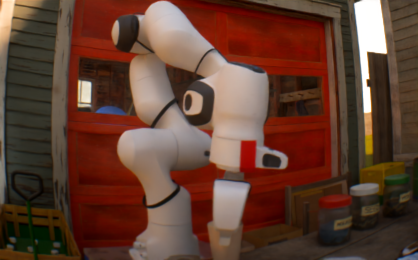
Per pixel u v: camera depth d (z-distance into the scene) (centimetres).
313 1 350.5
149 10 89.0
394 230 60.9
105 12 254.7
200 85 63.0
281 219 273.0
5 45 194.1
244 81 56.8
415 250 43.0
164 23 81.3
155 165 74.3
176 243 69.6
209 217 242.9
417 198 80.2
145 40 92.4
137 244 73.4
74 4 234.7
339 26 362.0
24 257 92.0
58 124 198.2
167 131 81.8
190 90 63.5
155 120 86.9
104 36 248.9
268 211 270.3
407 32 350.8
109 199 209.4
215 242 50.2
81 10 243.9
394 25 367.9
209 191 250.0
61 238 164.7
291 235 211.9
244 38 313.2
